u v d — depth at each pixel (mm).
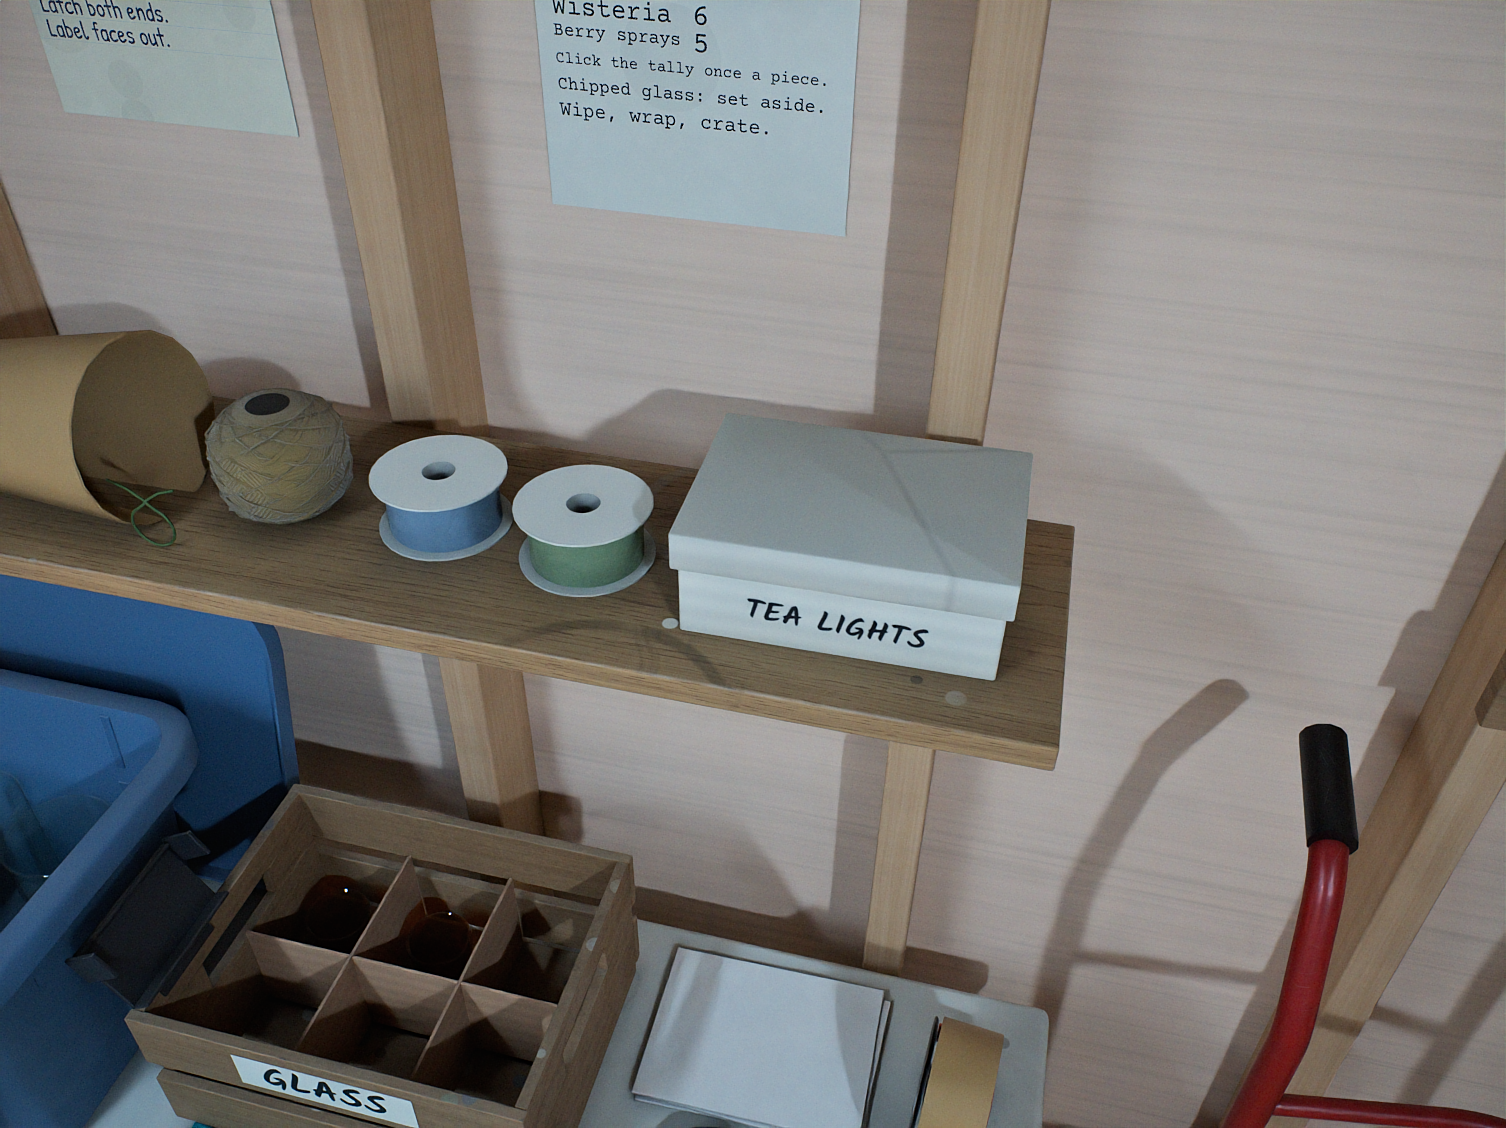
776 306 897
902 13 756
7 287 1023
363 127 795
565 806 1314
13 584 1148
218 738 1171
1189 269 807
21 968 871
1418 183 742
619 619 757
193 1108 1016
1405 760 985
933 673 722
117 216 993
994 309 764
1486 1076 1213
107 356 853
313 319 1007
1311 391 836
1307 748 851
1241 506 902
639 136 843
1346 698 982
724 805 1249
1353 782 1031
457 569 794
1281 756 1034
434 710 1271
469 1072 1074
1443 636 926
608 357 959
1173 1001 1261
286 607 762
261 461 777
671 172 852
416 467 813
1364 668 960
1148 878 1161
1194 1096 1350
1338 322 804
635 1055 1099
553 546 762
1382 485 865
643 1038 1112
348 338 1010
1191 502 910
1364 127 731
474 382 985
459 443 836
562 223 899
